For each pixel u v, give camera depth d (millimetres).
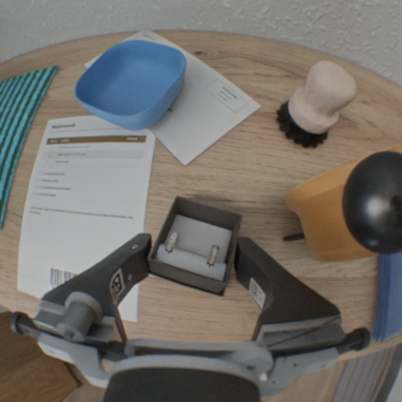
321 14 184
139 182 199
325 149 205
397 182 66
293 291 98
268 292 108
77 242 187
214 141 206
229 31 252
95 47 251
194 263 144
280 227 187
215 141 206
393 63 205
